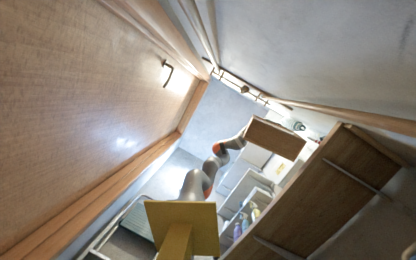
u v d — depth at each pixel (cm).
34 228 44.1
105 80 44.0
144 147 113.0
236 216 109.6
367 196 57.9
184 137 238.6
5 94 23.1
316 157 56.1
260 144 69.6
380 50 16.1
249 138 70.7
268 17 22.7
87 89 39.5
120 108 58.7
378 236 50.0
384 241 47.5
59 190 48.0
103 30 34.7
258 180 134.6
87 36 31.9
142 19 31.7
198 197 72.7
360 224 57.9
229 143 122.0
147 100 77.4
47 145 36.0
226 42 43.6
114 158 75.7
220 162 113.9
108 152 67.1
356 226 58.9
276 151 67.9
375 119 19.4
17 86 24.3
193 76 138.8
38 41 24.0
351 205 59.7
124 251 82.1
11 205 33.1
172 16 42.1
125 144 79.6
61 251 46.8
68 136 41.2
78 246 62.3
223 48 50.6
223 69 84.8
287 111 108.1
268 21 23.7
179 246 49.4
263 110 213.7
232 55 52.7
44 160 37.1
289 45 27.0
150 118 94.3
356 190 57.7
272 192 126.9
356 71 22.5
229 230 114.0
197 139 236.9
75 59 32.1
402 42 13.4
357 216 60.7
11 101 24.4
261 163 167.9
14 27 20.1
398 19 11.8
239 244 72.0
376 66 18.8
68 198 54.8
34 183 37.2
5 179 29.3
